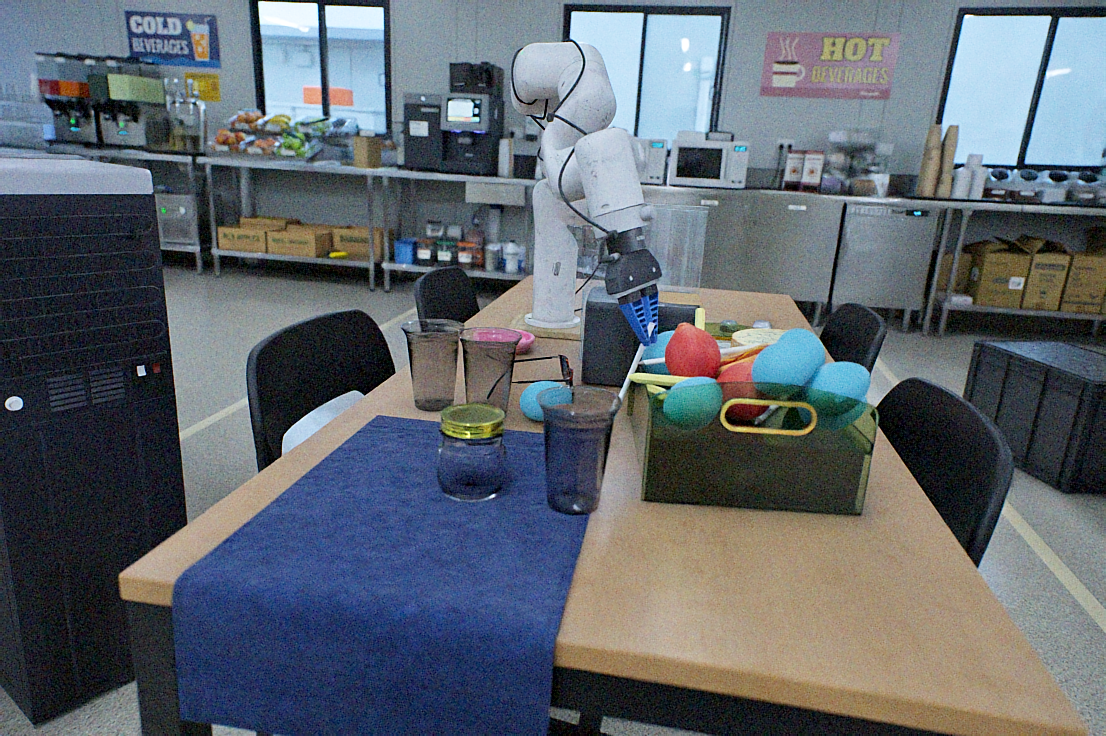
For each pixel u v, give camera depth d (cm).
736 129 555.7
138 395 147.4
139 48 622.4
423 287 188.7
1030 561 229.0
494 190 532.0
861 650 63.6
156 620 69.9
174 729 73.2
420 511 82.1
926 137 534.7
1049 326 553.8
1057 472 281.2
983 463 100.0
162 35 615.8
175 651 68.7
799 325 185.8
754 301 213.8
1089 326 549.1
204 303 504.9
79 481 142.8
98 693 155.0
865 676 60.5
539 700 63.2
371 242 563.5
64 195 130.9
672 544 78.8
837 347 190.7
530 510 83.6
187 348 400.8
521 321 168.4
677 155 523.5
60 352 133.2
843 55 529.8
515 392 124.5
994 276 502.4
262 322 463.4
